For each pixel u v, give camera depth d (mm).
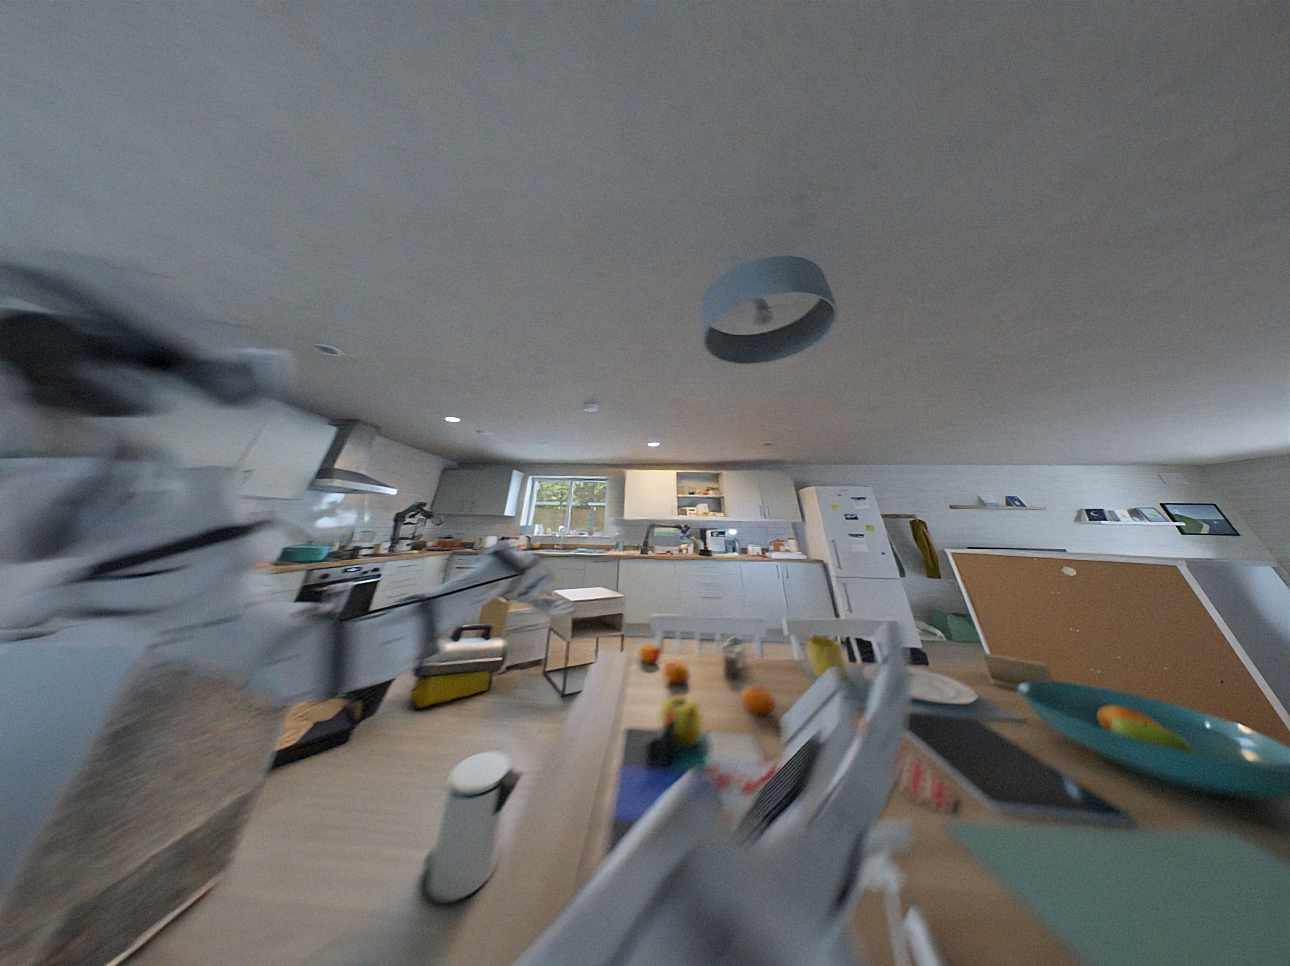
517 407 2420
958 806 444
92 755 669
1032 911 319
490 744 1468
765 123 719
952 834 401
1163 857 375
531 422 2752
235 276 1191
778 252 1048
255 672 332
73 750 659
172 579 316
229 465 1857
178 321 203
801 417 2520
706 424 2722
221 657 321
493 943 288
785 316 1355
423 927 791
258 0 563
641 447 3503
